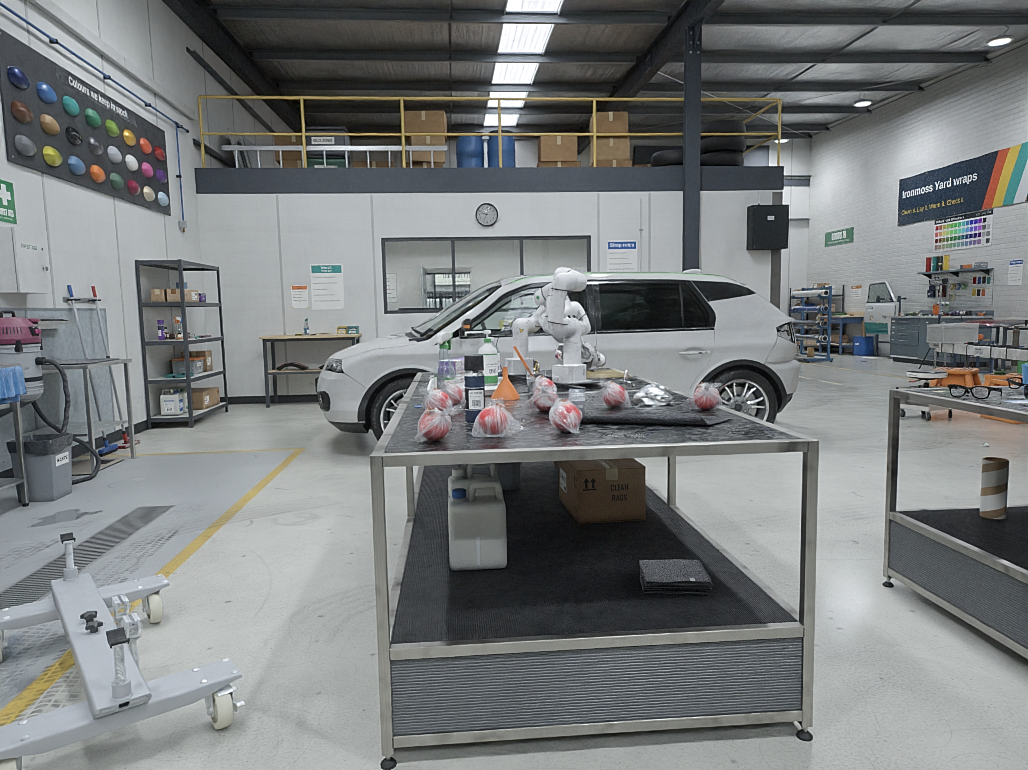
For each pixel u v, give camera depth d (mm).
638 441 1879
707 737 1957
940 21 10561
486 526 2329
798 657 1918
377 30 10560
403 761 1878
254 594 3015
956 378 8202
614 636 1863
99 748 1970
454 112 15124
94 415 6409
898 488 4530
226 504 4457
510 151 9792
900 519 2860
